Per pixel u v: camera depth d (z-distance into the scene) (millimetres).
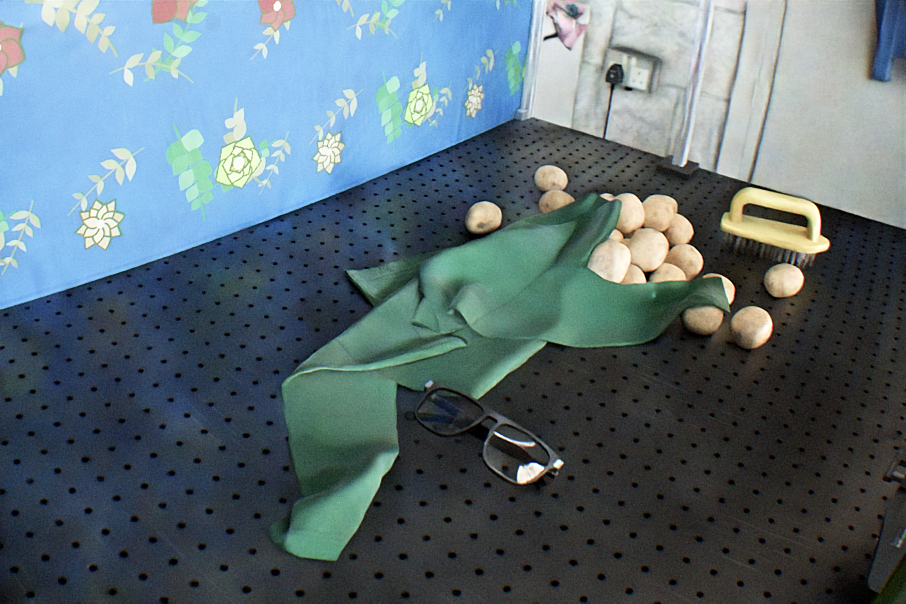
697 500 420
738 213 801
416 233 888
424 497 464
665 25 1735
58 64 678
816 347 582
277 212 923
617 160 1112
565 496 451
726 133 1607
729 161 1603
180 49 774
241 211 879
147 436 521
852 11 1361
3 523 403
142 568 385
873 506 353
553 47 1749
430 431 523
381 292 752
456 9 1109
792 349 587
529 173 1068
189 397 575
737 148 1585
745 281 729
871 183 1335
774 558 340
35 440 497
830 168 1423
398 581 384
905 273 679
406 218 928
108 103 725
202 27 789
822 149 1440
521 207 957
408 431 540
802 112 1480
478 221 863
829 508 369
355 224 910
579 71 1950
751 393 535
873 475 386
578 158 1123
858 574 294
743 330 597
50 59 671
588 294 695
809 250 725
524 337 651
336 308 725
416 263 813
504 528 426
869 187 1339
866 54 1339
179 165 801
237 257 819
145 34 741
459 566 394
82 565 379
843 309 636
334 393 587
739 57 1567
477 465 496
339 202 970
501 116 1272
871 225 818
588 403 559
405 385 598
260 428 542
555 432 526
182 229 820
